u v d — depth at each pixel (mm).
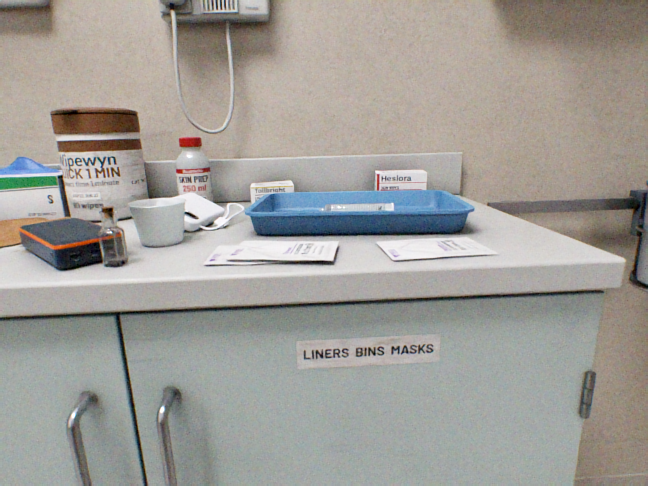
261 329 427
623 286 951
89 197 652
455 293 416
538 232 530
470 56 804
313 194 699
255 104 805
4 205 689
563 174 875
